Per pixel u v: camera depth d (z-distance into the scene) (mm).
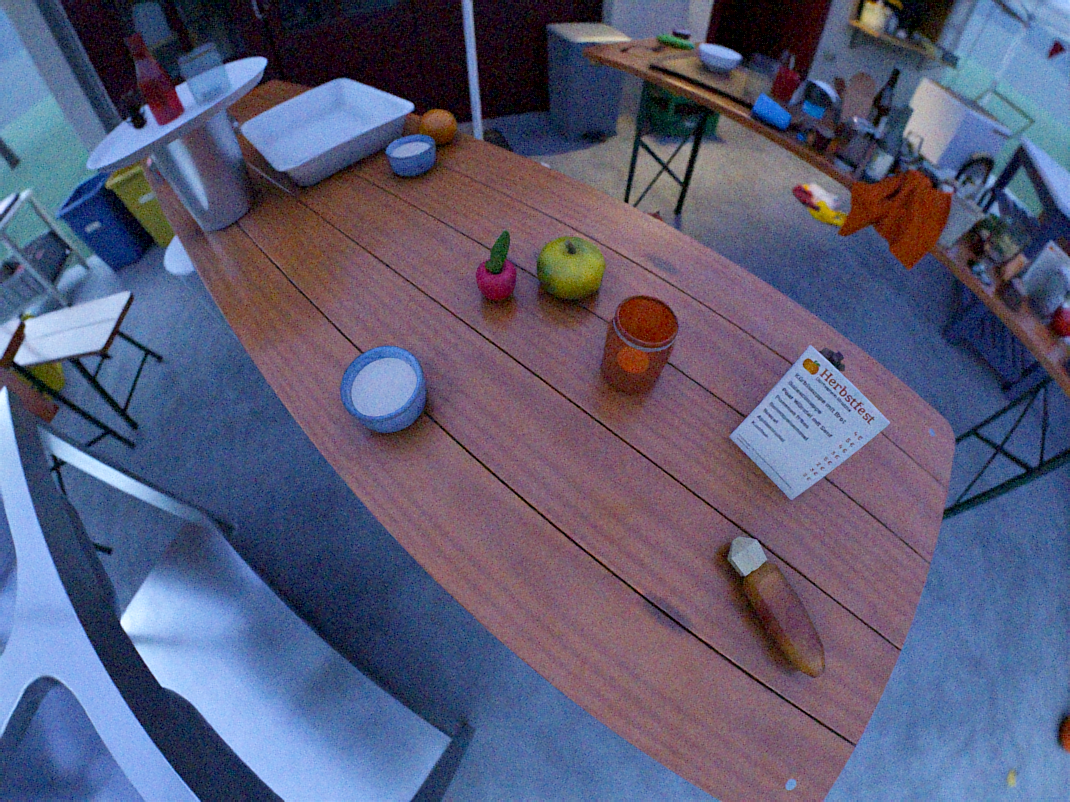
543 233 622
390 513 410
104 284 1794
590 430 455
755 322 531
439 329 530
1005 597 834
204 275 612
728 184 2005
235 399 1362
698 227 1795
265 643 787
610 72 1871
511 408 471
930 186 651
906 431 436
